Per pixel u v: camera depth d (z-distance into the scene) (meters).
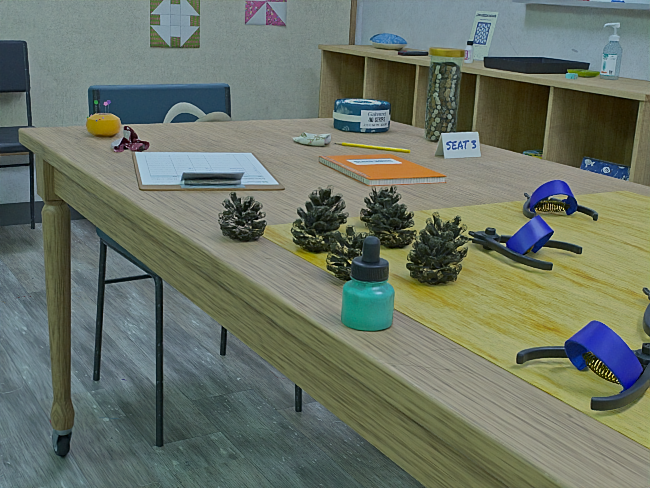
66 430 2.054
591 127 3.150
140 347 2.747
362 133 2.057
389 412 0.872
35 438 2.175
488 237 1.145
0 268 3.414
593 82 2.974
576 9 3.416
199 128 2.010
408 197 1.435
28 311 2.993
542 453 0.646
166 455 2.129
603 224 1.320
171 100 2.395
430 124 1.984
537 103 3.500
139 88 2.343
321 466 2.115
